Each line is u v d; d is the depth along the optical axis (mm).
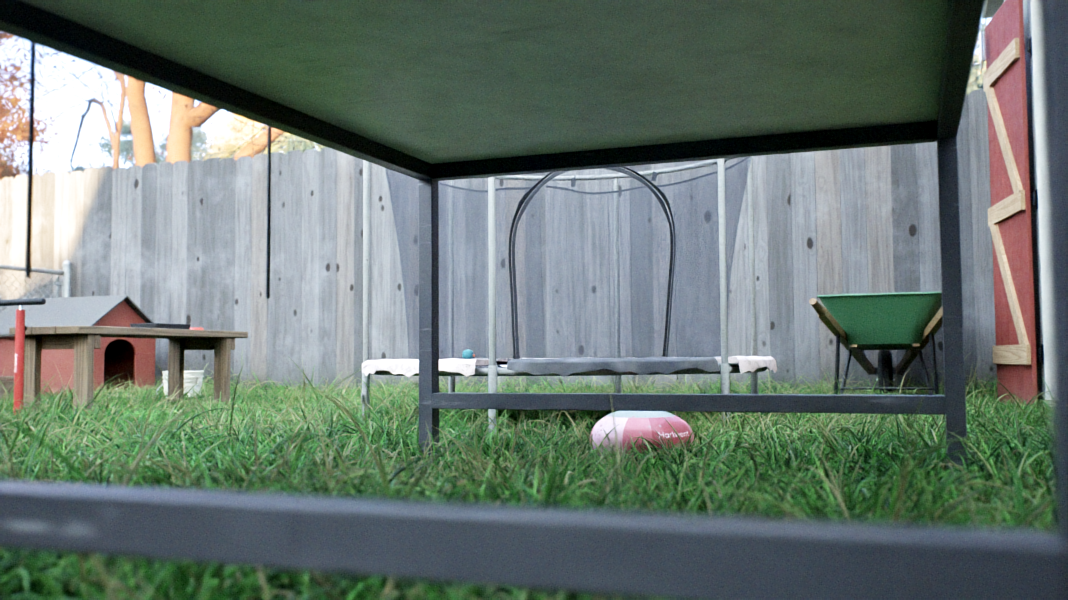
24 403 4208
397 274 6859
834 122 2113
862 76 1766
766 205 6043
